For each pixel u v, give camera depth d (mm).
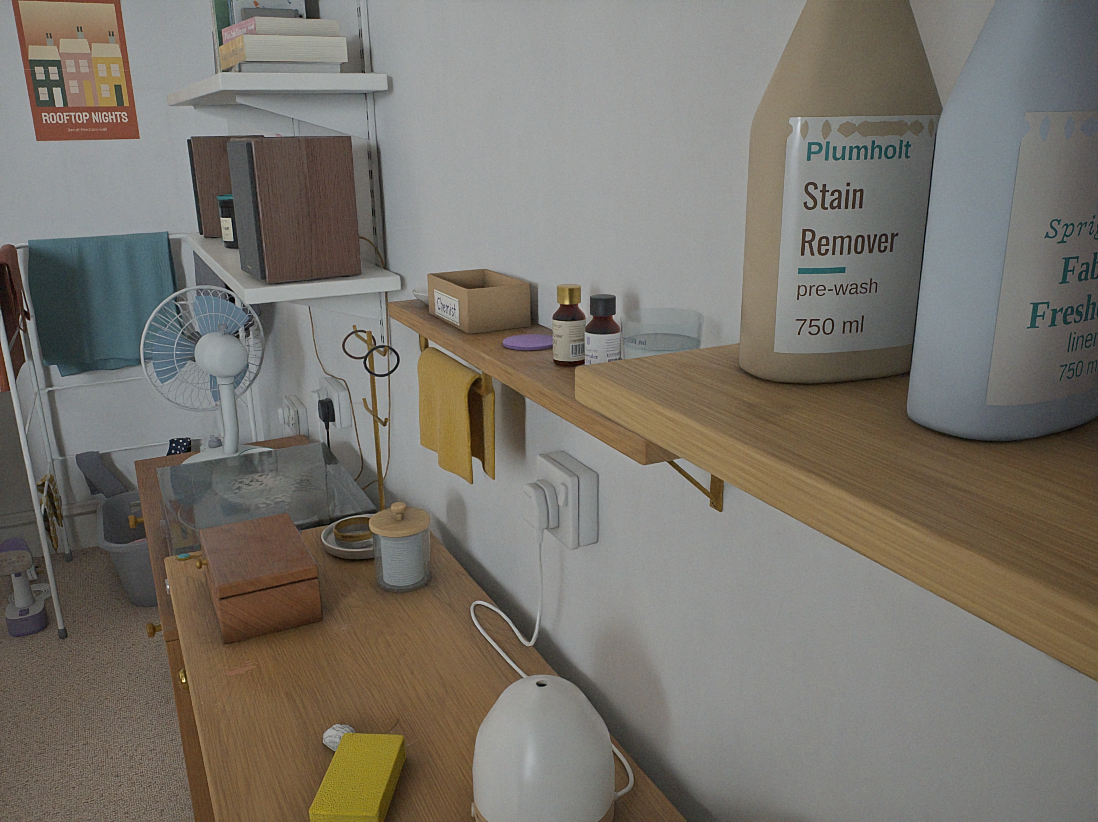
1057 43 315
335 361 2082
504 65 1044
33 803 1981
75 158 2883
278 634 1154
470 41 1121
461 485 1403
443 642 1129
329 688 1041
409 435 1623
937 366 357
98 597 2855
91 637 2629
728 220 717
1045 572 252
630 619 966
